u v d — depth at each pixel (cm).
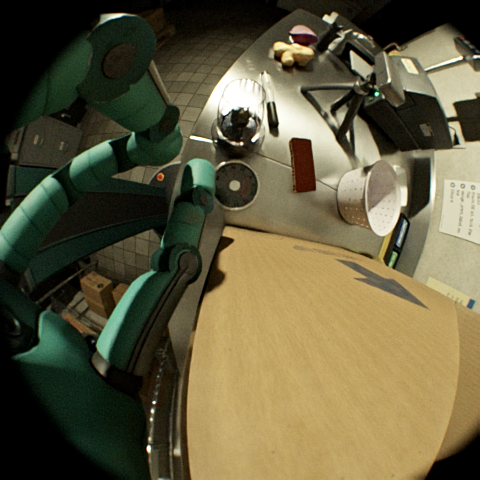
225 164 15.4
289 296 5.3
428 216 29.2
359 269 12.7
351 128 22.1
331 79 16.8
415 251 33.4
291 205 23.5
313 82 16.6
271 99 15.5
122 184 29.9
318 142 21.4
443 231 23.8
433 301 6.8
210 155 17.6
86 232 15.1
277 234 24.3
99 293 54.0
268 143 19.4
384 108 15.9
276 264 8.8
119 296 65.4
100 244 20.0
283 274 7.4
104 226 22.0
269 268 7.9
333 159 23.2
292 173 21.9
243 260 8.1
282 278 6.9
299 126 19.6
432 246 28.0
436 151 22.0
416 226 34.0
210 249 21.8
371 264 18.2
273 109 16.1
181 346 25.7
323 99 18.5
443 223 23.9
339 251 22.5
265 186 21.4
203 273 22.5
